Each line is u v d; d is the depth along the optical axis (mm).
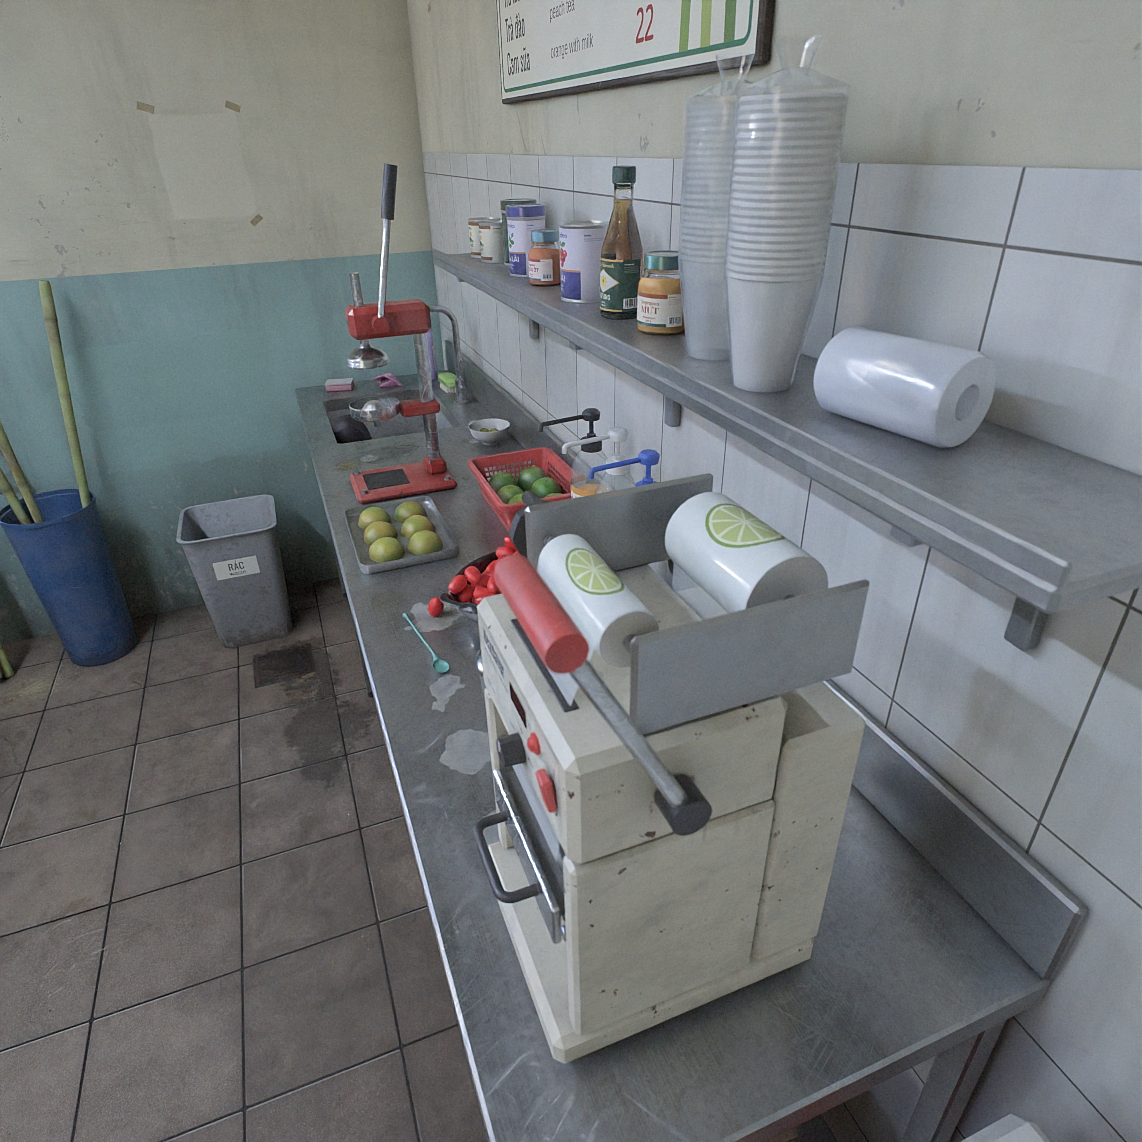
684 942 652
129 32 2158
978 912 809
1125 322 566
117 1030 1564
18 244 2286
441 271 2643
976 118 649
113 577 2624
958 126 667
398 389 2597
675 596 684
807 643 541
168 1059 1511
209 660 2686
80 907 1820
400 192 2598
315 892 1841
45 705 2490
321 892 1840
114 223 2348
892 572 851
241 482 2851
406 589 1432
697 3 955
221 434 2747
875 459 615
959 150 671
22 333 2392
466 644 1271
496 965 775
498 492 1686
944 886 843
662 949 644
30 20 2074
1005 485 565
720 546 605
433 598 1328
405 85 2460
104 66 2172
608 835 547
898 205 741
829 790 625
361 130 2473
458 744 1061
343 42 2349
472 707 1129
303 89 2366
